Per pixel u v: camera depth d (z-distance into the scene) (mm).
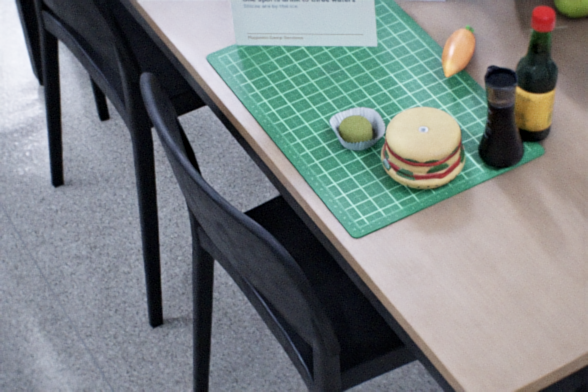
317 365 2150
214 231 2143
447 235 2032
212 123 3359
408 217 2062
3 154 3352
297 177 2137
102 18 2485
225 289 3010
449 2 2383
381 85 2253
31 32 3389
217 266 3056
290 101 2247
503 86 2024
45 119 3421
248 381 2842
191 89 2732
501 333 1905
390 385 2805
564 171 2097
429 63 2279
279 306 2114
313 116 2219
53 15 2926
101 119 3392
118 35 2502
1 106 3468
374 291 2000
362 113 2189
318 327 2069
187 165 2083
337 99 2240
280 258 1997
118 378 2875
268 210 2500
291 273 2006
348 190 2105
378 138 2144
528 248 2002
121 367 2894
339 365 2162
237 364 2874
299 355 2279
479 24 2338
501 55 2282
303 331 2115
